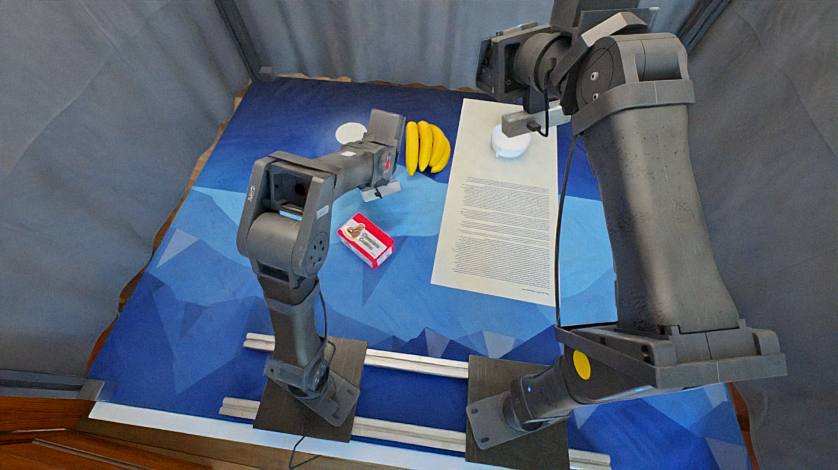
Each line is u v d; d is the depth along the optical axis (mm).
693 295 214
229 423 631
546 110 360
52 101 574
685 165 232
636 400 645
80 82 611
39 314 591
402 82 1105
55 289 605
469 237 824
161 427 628
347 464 1328
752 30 709
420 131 896
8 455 1010
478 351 691
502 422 587
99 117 651
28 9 526
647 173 230
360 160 471
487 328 714
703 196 784
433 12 905
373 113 587
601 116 250
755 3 703
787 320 567
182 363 681
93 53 633
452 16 908
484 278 770
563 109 333
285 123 1025
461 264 788
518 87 424
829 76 556
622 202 242
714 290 216
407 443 611
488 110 1050
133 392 655
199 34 893
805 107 586
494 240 819
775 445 570
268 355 688
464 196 886
